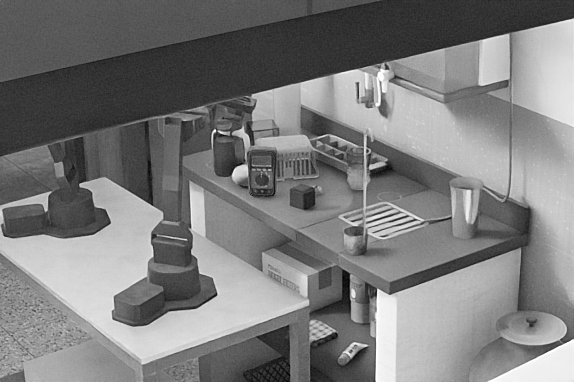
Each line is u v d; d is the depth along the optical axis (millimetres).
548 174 3282
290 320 3376
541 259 3375
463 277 3317
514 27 811
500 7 799
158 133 5257
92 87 658
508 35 3241
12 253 3657
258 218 3553
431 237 3362
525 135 3316
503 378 2671
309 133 4031
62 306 3438
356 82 3703
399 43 763
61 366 3979
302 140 3751
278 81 722
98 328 3287
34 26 621
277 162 3828
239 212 3940
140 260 3608
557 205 3282
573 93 3145
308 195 3517
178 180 3329
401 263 3233
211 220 3891
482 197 3468
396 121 3725
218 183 3697
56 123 653
